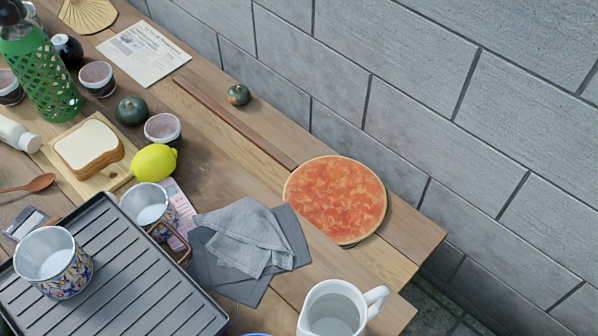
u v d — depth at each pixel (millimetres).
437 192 1316
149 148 984
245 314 867
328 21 1196
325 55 1288
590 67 805
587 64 805
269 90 1620
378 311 795
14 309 769
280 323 858
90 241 833
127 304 767
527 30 843
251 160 1413
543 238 1136
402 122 1235
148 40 1697
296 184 1342
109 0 1824
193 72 1616
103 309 767
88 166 991
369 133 1367
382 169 1436
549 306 1279
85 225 847
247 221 943
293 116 1614
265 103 1534
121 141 1037
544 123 937
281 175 1382
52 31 1300
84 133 1033
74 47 1172
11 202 1007
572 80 842
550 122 926
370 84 1237
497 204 1175
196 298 774
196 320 754
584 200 984
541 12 805
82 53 1197
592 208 986
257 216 945
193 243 910
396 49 1092
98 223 852
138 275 794
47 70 1006
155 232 898
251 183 1021
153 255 816
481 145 1090
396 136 1289
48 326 750
